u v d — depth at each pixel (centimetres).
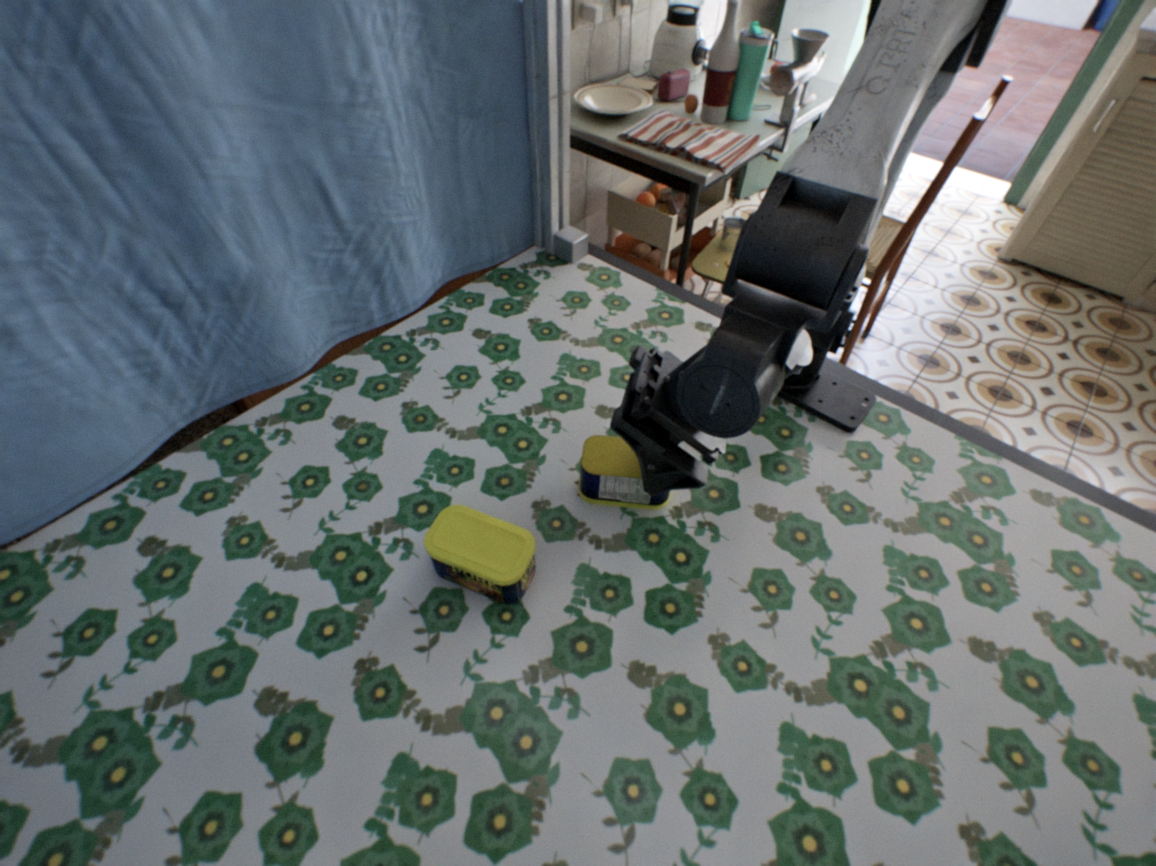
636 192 217.3
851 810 41.8
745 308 38.5
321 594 51.7
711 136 151.9
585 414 66.8
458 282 161.2
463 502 58.4
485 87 69.3
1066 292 242.7
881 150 36.0
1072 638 50.5
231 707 45.4
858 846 40.4
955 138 344.7
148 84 45.3
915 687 47.5
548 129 74.6
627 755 43.8
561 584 52.8
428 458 62.0
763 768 43.4
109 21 41.9
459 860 39.4
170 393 61.2
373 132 61.3
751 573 54.0
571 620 50.6
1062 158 225.4
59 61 41.8
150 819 40.5
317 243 64.5
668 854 39.8
